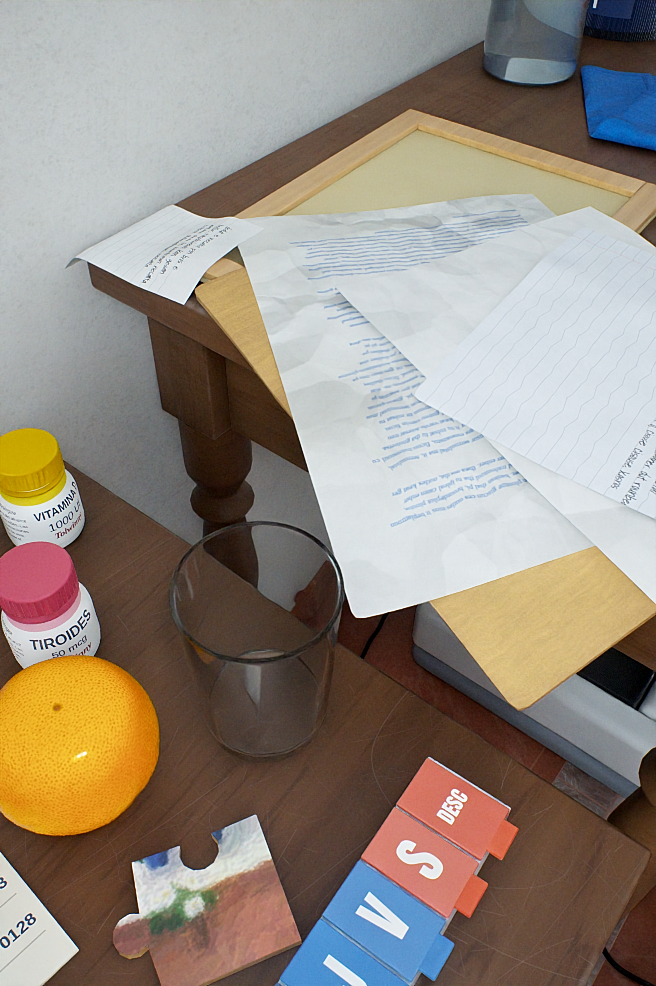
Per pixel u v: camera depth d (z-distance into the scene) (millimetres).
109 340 634
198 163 623
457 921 368
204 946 354
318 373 451
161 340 587
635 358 459
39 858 382
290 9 625
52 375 605
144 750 354
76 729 339
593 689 1003
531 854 388
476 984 352
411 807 375
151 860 378
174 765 414
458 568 394
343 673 450
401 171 614
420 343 454
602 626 367
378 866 358
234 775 411
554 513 395
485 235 542
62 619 421
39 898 371
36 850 385
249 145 657
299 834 392
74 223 559
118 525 517
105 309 616
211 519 700
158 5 533
